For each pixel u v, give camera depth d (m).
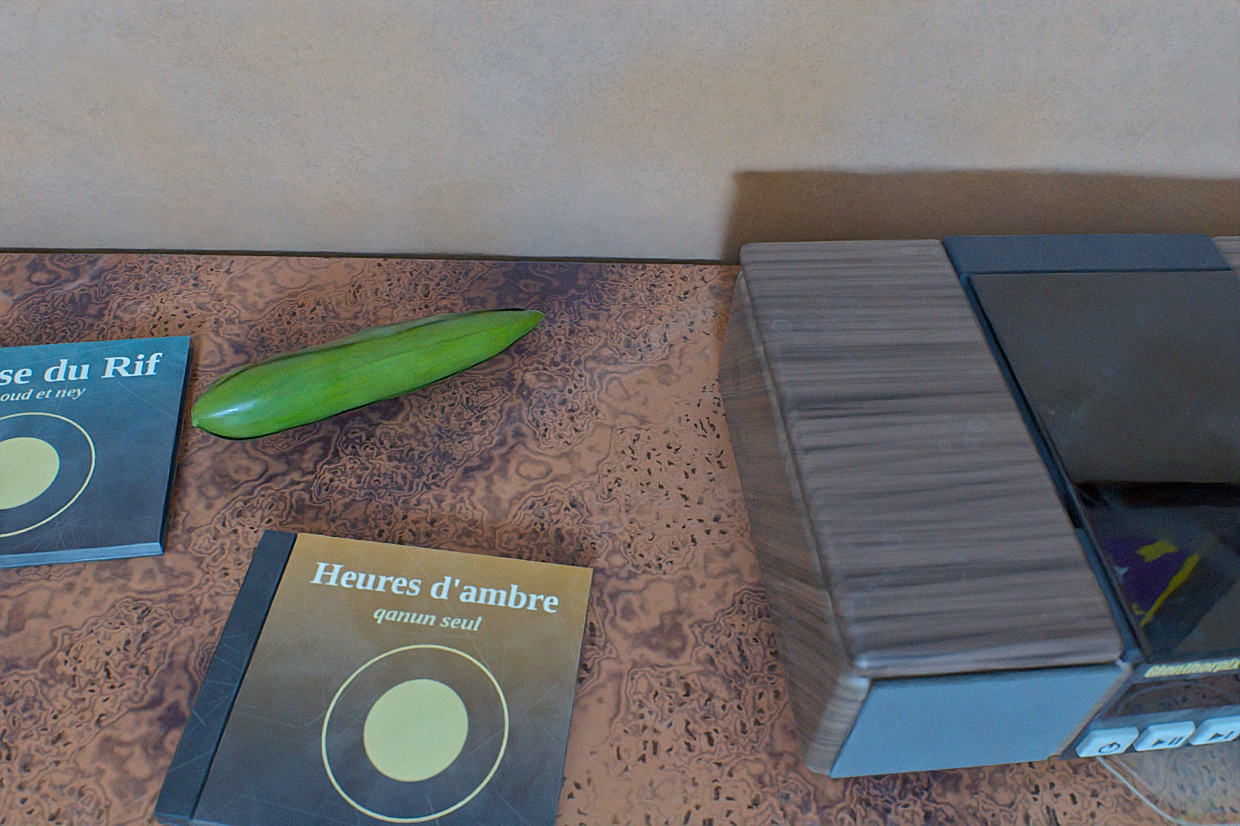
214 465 0.489
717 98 0.538
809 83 0.535
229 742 0.393
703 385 0.544
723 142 0.558
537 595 0.444
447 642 0.426
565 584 0.448
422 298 0.572
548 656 0.425
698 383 0.545
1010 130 0.562
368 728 0.400
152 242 0.585
